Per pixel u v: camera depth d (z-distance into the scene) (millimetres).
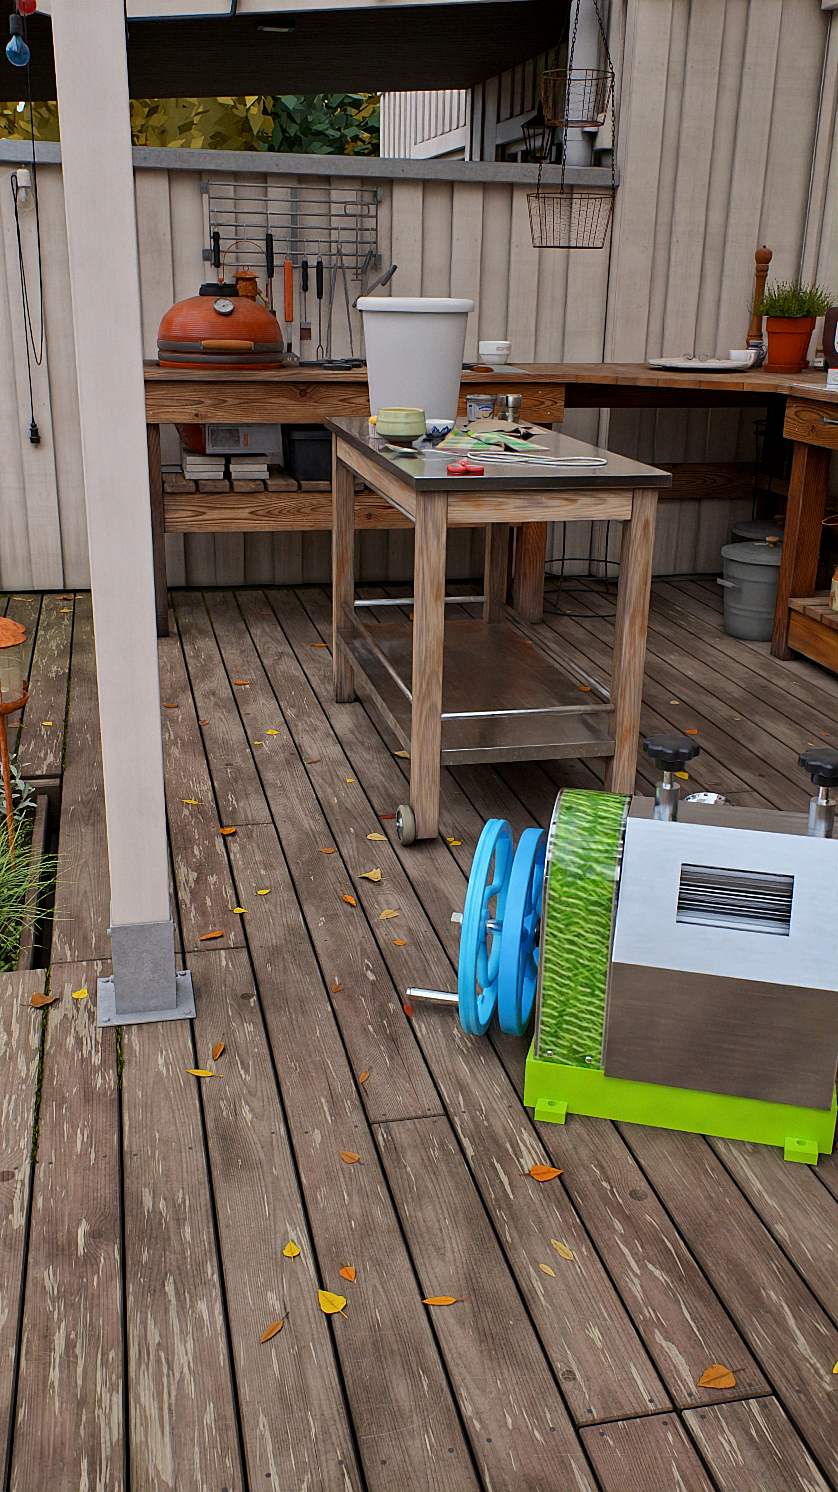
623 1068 2015
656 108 5067
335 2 4811
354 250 5098
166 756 3550
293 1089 2116
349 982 2438
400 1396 1547
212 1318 1656
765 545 4854
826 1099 1953
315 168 4931
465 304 3452
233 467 4653
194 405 4435
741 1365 1604
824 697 4182
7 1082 2121
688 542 5707
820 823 1952
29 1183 1892
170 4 4700
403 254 5142
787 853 1936
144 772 2180
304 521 4685
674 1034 1976
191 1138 1994
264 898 2757
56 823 3392
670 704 4080
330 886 2818
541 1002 2028
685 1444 1495
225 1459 1463
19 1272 1725
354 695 4098
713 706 4071
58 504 5186
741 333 5430
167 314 4534
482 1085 2137
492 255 5239
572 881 1959
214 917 2672
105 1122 2026
